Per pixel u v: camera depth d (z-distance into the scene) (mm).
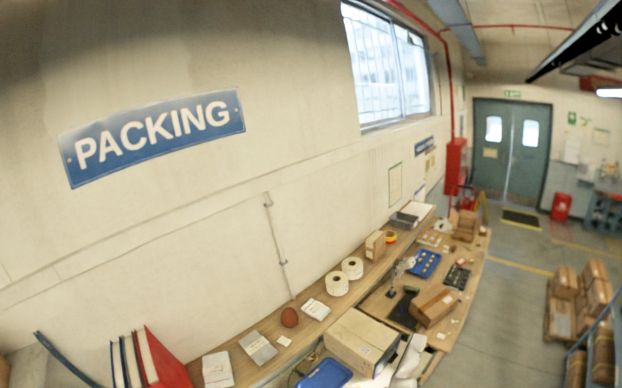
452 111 2407
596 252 1379
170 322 636
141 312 557
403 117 1719
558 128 2215
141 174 536
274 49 754
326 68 952
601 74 1040
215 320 772
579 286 1055
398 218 1616
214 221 727
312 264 1119
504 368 1034
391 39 1493
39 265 296
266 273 922
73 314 369
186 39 532
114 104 438
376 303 1507
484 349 1331
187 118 598
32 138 266
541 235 2394
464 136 3703
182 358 669
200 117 626
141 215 550
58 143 332
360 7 1173
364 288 1041
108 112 431
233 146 731
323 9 866
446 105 2461
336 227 1199
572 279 1157
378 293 1599
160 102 530
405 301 1454
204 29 559
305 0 787
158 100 524
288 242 979
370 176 1347
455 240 1972
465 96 3512
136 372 375
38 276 273
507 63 2598
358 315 1216
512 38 2071
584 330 636
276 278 966
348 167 1179
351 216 1278
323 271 1195
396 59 1546
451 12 1028
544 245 2175
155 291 595
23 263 249
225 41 621
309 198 1021
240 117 721
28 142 257
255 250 865
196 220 644
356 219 1321
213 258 742
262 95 766
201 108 622
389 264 1172
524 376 831
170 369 500
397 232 1453
